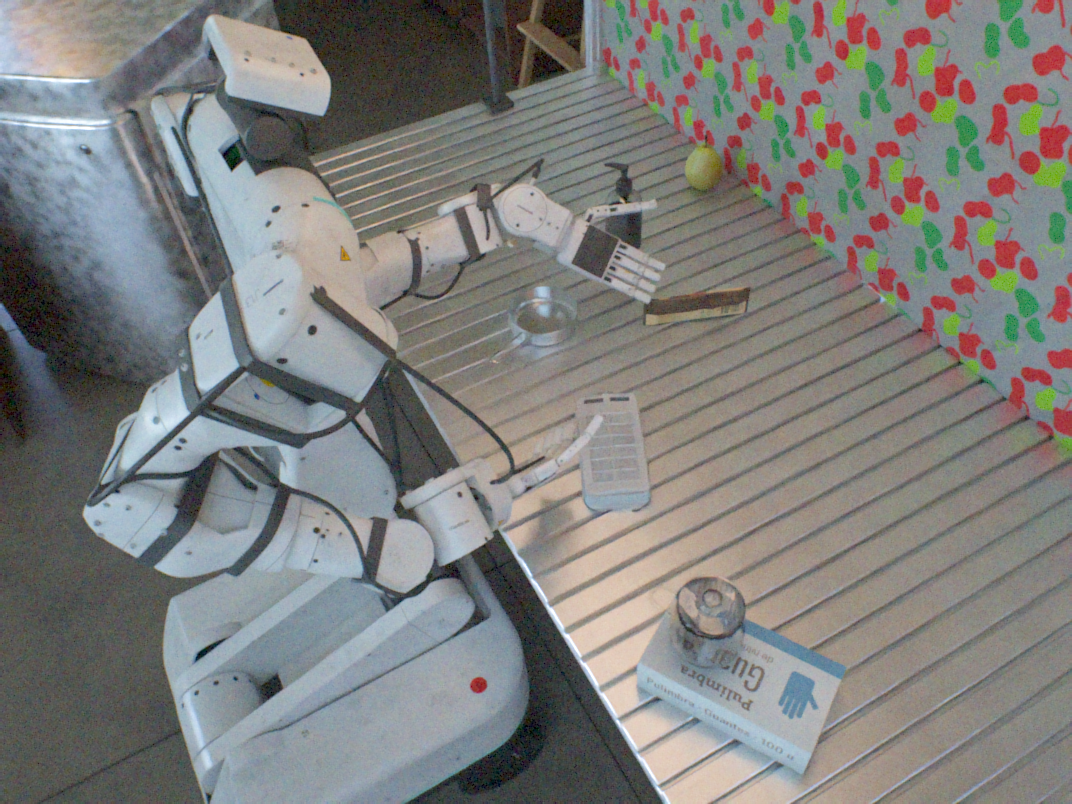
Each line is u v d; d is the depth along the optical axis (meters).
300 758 1.467
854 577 1.229
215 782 1.508
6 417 2.391
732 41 1.703
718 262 1.689
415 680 1.548
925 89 1.336
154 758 1.857
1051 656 1.140
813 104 1.569
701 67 1.827
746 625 1.119
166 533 0.899
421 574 1.025
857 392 1.454
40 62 1.890
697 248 1.719
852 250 1.627
